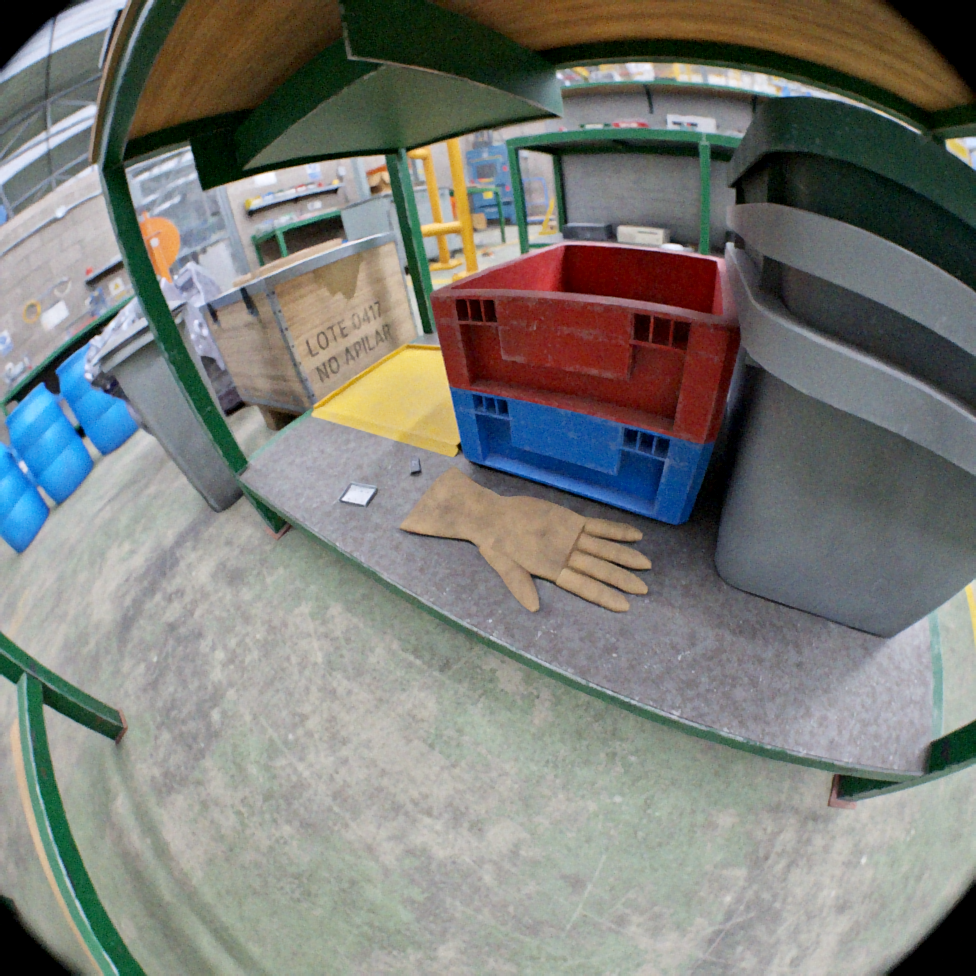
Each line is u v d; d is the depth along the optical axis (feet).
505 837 0.934
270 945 0.464
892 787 0.343
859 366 0.332
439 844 0.931
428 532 1.316
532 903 0.709
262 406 3.172
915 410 0.283
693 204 5.363
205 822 0.891
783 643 0.786
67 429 3.605
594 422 1.081
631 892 0.668
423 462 1.662
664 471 1.041
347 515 1.481
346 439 1.922
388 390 2.253
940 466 0.312
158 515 2.707
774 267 0.520
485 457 1.520
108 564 2.295
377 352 3.017
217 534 2.366
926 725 0.338
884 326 0.301
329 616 1.764
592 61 0.972
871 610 0.626
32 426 2.774
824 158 0.214
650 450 1.048
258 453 2.039
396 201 2.237
